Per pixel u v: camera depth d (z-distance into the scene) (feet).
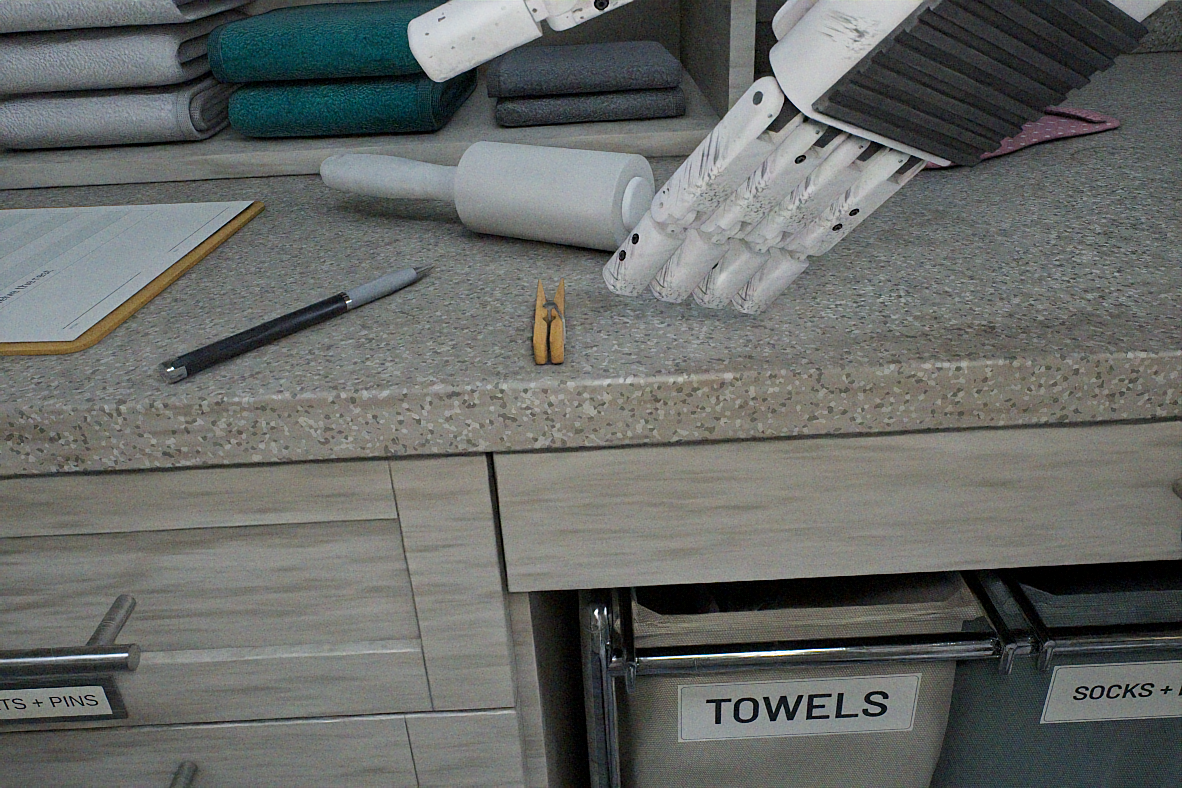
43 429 1.197
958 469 1.338
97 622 1.473
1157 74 2.856
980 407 1.213
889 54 0.715
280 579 1.440
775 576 1.426
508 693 1.532
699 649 1.680
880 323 1.297
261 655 1.487
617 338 1.292
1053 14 0.726
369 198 1.997
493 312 1.396
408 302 1.448
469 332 1.333
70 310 1.446
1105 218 1.657
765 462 1.324
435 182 1.726
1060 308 1.315
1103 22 0.742
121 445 1.211
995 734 1.963
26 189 2.205
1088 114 2.281
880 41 0.715
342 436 1.212
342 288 1.516
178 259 1.643
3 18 2.084
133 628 1.481
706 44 2.469
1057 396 1.207
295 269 1.609
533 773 1.723
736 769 1.958
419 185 1.744
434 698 1.534
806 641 1.686
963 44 0.726
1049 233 1.599
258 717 1.547
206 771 1.607
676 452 1.313
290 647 1.500
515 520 1.363
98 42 2.156
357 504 1.344
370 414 1.197
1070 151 2.082
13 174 2.186
